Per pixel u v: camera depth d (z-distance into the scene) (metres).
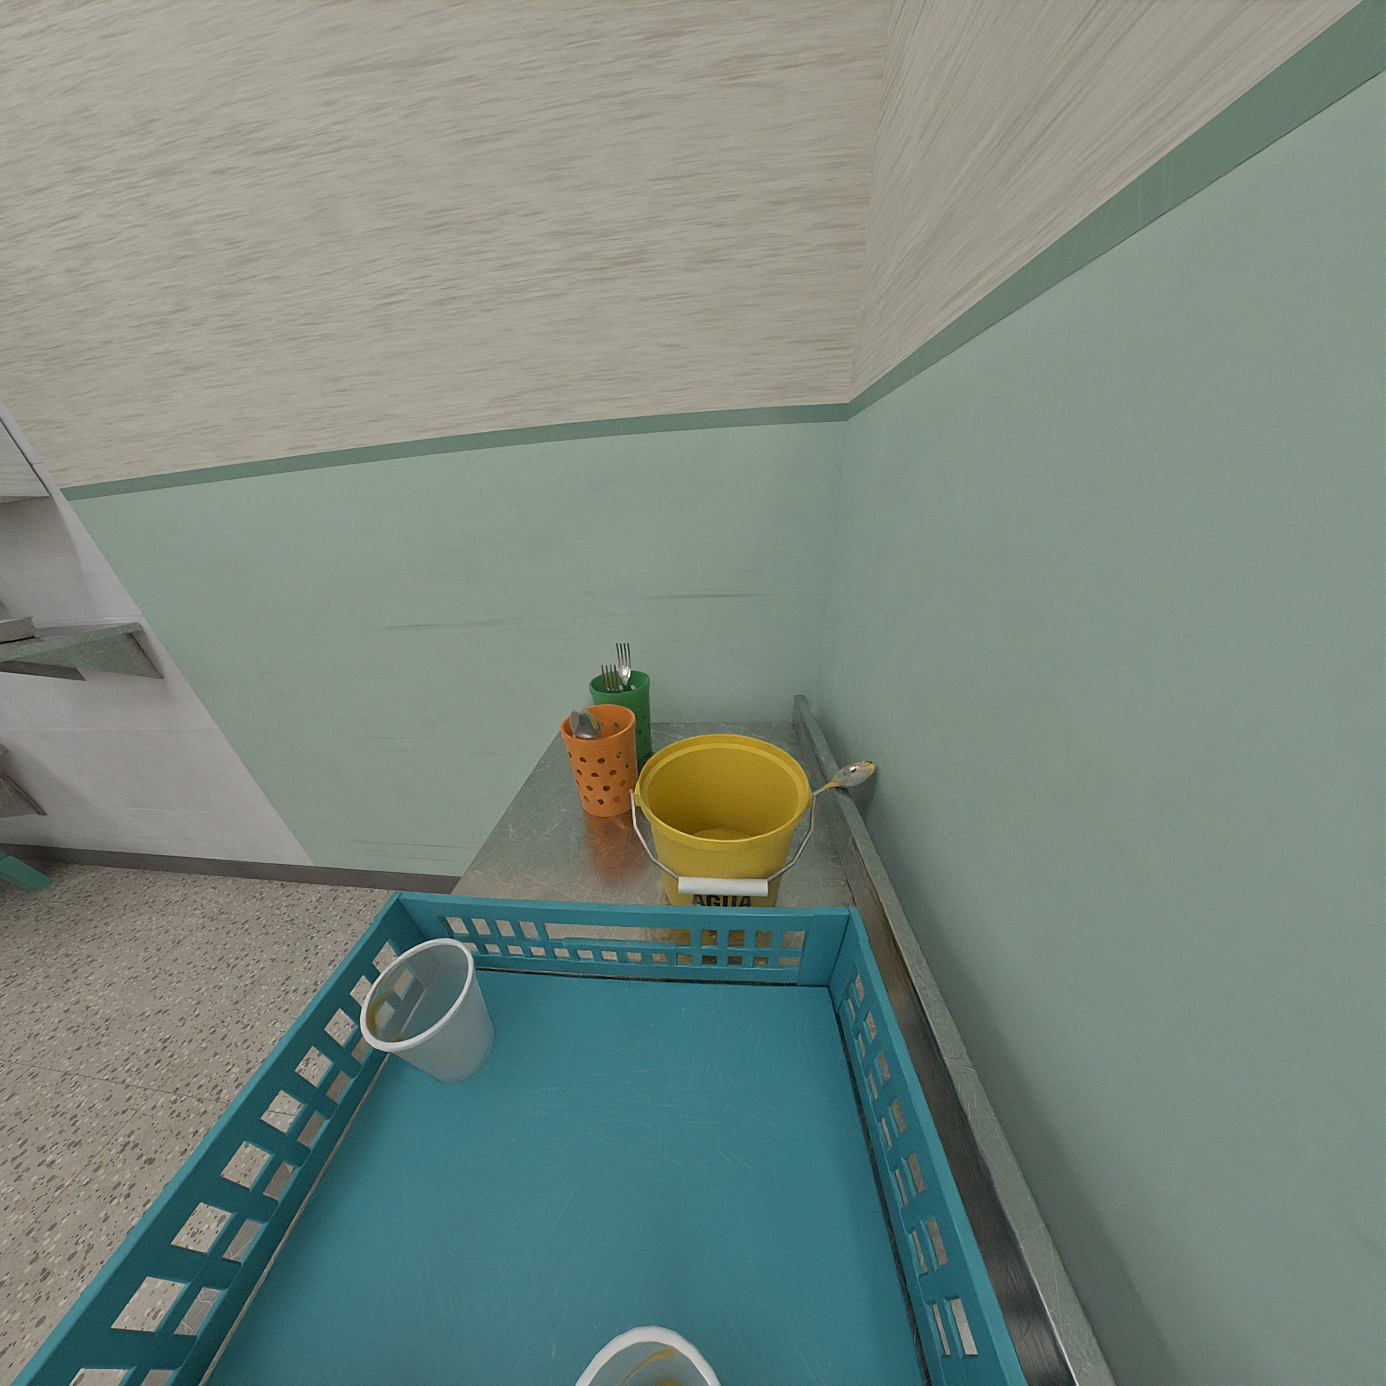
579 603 0.762
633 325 0.551
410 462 0.662
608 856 0.497
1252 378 0.135
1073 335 0.207
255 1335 0.189
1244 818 0.140
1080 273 0.201
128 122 0.477
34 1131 0.733
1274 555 0.131
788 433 0.600
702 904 0.377
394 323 0.569
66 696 1.001
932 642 0.366
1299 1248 0.120
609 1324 0.191
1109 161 0.181
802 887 0.441
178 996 0.972
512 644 0.815
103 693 0.983
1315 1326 0.115
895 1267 0.202
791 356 0.553
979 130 0.271
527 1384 0.176
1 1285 0.565
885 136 0.419
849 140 0.445
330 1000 0.258
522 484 0.667
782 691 0.815
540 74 0.438
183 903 1.237
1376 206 0.104
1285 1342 0.122
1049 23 0.208
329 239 0.525
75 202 0.519
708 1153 0.248
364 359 0.594
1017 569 0.257
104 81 0.459
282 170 0.493
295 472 0.683
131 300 0.573
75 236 0.538
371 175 0.491
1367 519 0.110
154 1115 0.758
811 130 0.443
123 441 0.677
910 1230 0.200
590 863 0.488
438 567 0.749
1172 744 0.165
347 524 0.722
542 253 0.519
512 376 0.592
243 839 1.235
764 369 0.564
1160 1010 0.167
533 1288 0.202
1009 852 0.265
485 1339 0.188
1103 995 0.194
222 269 0.548
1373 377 0.107
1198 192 0.147
